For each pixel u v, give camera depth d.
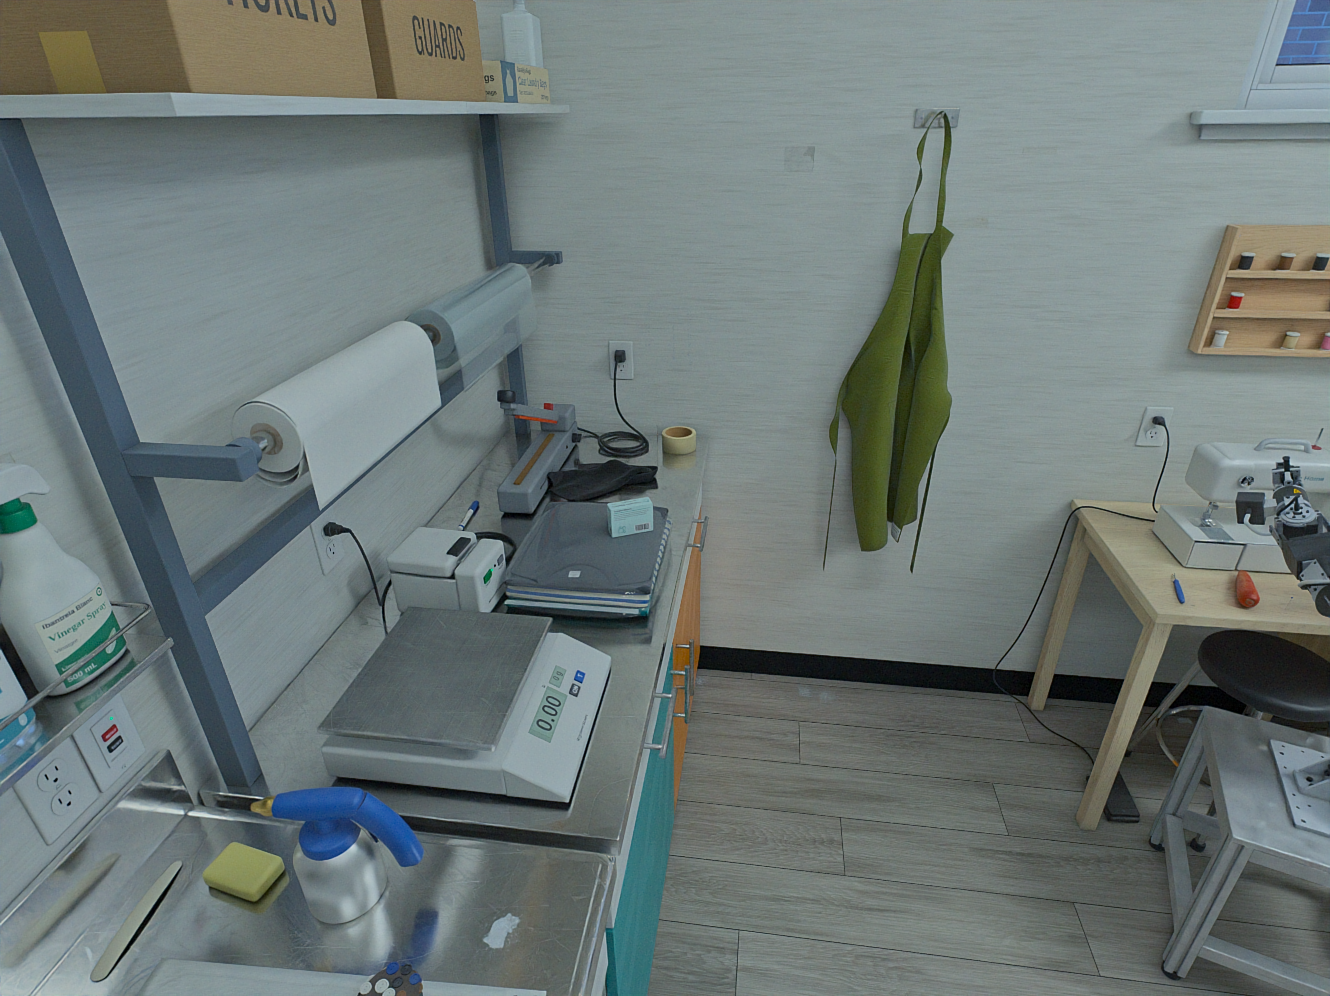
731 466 2.248
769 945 1.749
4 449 0.768
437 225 1.722
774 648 2.543
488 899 0.908
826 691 2.511
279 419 0.870
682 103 1.815
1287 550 1.432
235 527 1.113
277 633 1.224
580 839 0.990
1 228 0.714
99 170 0.858
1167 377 1.954
